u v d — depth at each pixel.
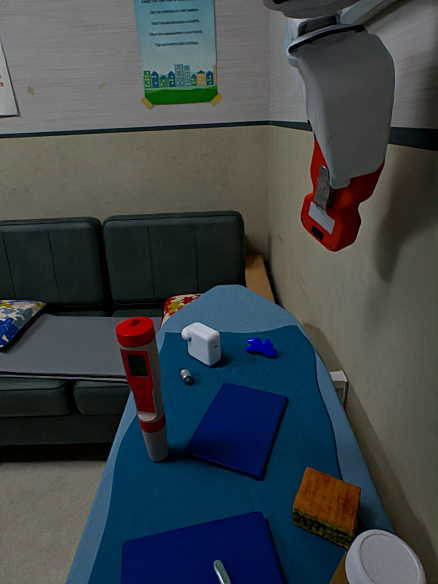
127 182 1.664
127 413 0.511
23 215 1.732
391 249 0.426
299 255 0.986
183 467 0.427
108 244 1.549
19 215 1.732
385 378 0.457
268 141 1.587
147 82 1.495
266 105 1.529
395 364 0.427
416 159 0.363
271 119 1.459
